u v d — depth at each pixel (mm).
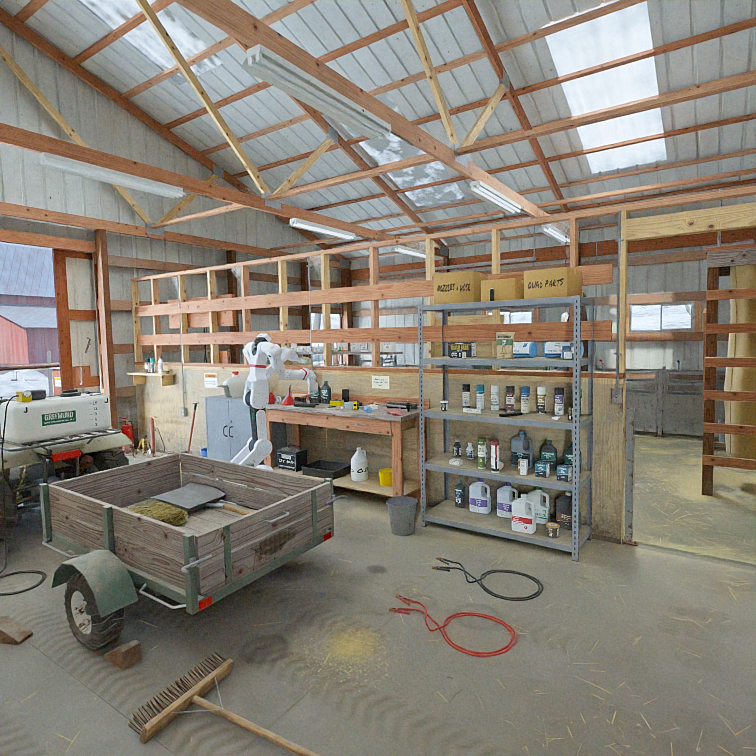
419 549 3628
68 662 2429
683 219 3293
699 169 6518
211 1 2307
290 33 5431
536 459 3949
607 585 3060
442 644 2511
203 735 1965
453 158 4411
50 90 6221
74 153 4092
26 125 6016
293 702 2133
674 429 7170
